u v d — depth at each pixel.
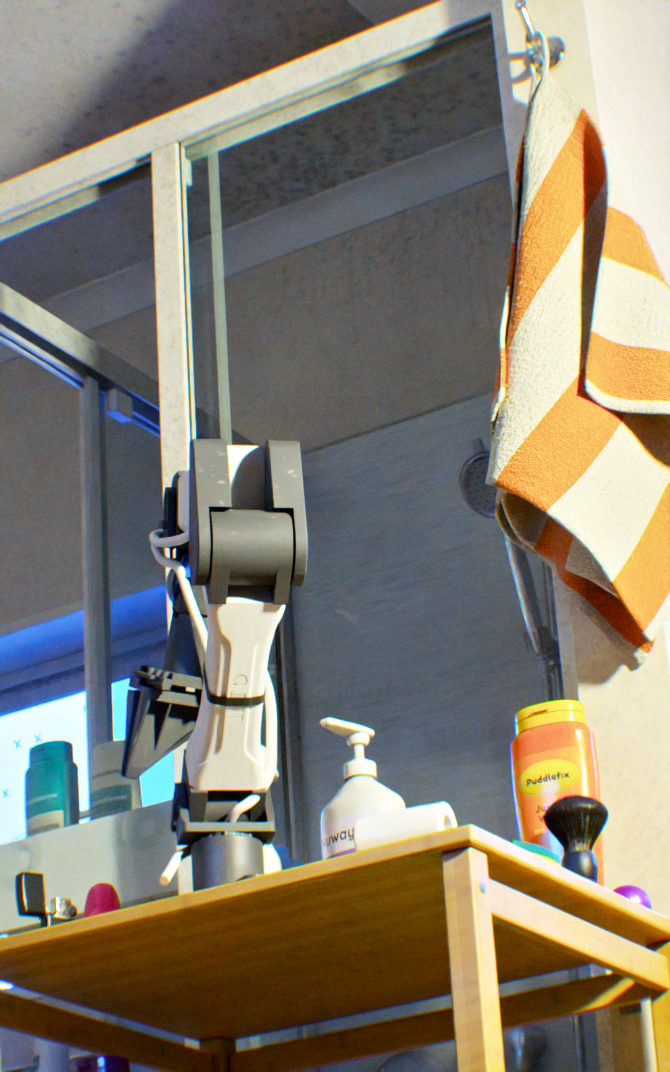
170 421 2.948
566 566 2.491
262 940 2.199
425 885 2.079
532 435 2.448
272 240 4.219
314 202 4.157
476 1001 1.939
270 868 2.485
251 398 4.154
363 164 4.076
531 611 3.564
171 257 3.031
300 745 3.872
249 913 2.122
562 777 2.333
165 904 2.118
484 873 1.995
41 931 2.179
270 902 2.096
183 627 2.346
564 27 2.757
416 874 2.049
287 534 2.101
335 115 3.944
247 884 2.080
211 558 2.096
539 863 2.071
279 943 2.211
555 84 2.692
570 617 2.515
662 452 2.541
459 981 1.953
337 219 4.163
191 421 2.940
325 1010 2.437
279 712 3.881
